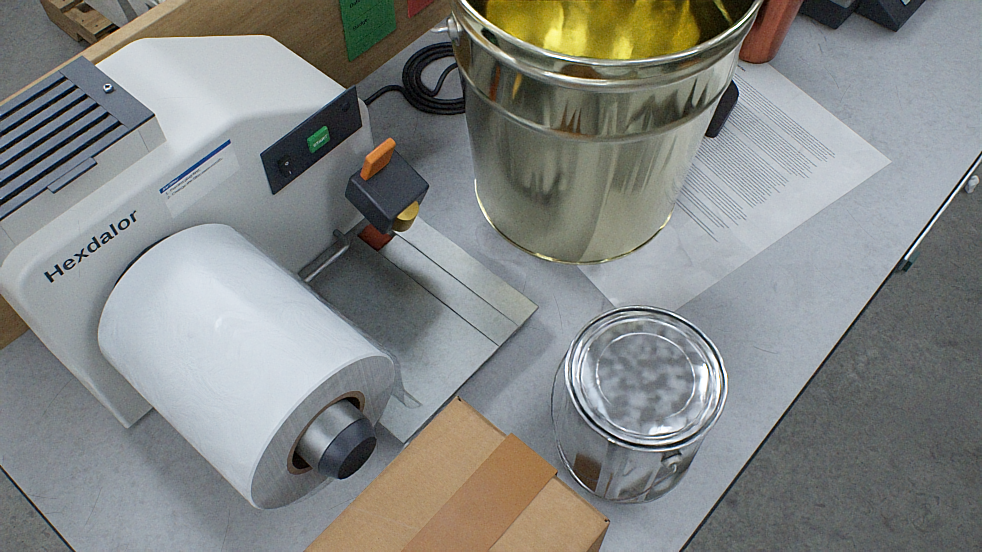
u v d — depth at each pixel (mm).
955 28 1245
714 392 781
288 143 827
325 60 1101
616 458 785
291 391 674
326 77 900
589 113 785
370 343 743
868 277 1017
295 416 678
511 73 782
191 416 704
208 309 713
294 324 713
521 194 934
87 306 748
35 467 889
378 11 1120
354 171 947
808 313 990
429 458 696
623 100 770
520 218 977
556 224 955
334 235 990
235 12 941
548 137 826
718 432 912
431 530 664
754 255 1032
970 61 1209
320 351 698
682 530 857
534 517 670
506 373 948
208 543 848
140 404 889
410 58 1198
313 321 723
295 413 675
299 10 1014
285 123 812
